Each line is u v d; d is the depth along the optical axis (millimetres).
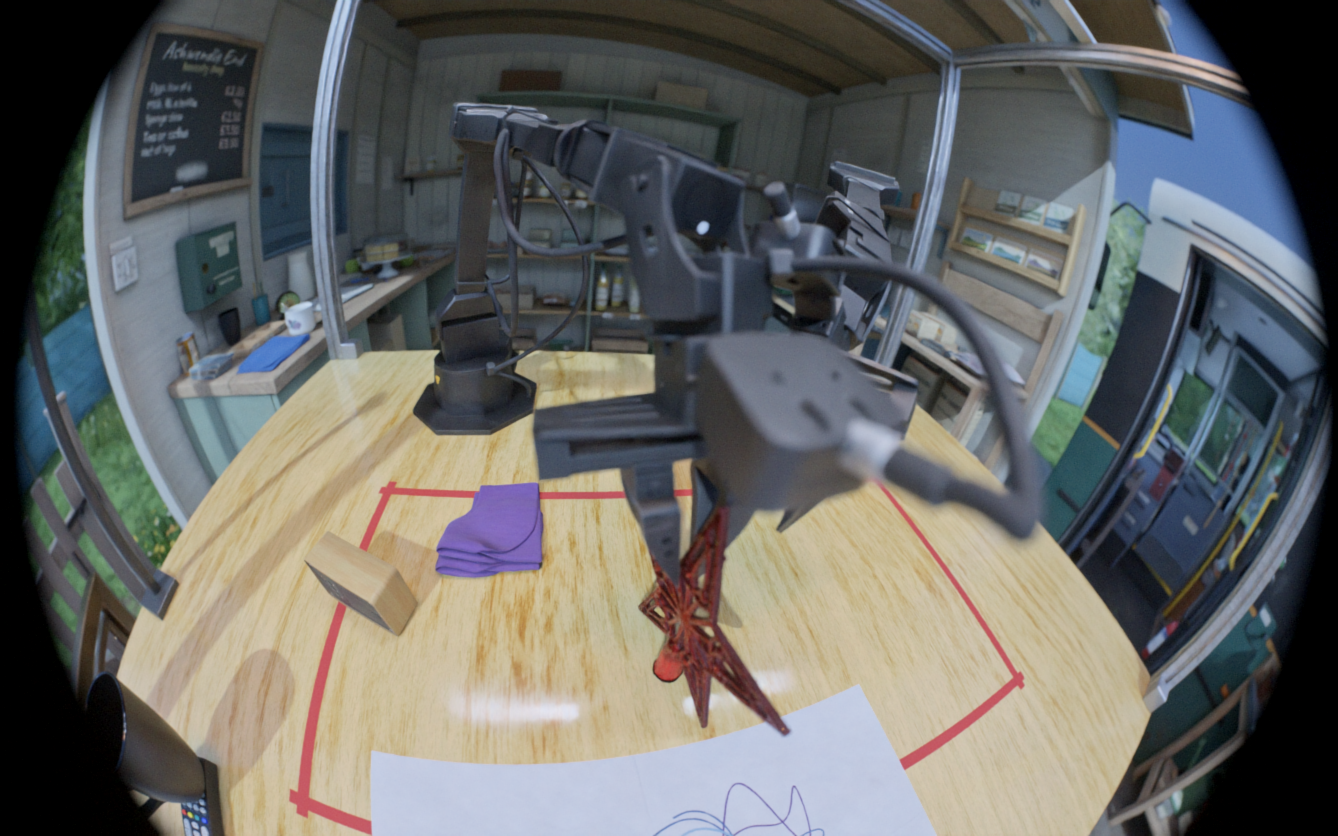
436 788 146
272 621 190
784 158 2303
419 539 336
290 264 876
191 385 420
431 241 2093
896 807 159
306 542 279
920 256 767
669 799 180
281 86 478
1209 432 664
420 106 1554
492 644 265
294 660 174
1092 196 569
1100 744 118
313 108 723
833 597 357
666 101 1749
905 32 449
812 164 2180
